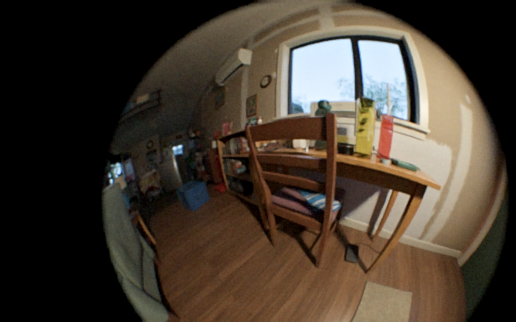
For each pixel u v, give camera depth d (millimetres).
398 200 763
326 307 489
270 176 574
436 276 424
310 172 1094
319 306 498
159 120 1207
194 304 319
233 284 566
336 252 860
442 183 478
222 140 1341
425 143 468
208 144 2178
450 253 502
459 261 354
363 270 693
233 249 830
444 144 363
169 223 919
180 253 628
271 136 414
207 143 2201
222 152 1416
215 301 414
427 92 253
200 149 2761
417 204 333
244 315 396
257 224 1131
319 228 601
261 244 914
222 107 1329
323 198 665
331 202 472
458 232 427
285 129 368
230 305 428
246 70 793
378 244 890
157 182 1495
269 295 548
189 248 716
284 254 843
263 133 420
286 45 465
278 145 613
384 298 464
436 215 580
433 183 242
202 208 1317
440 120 302
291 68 701
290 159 447
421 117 392
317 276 685
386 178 386
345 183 963
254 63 701
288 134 377
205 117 1811
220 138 1248
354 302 495
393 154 652
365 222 1014
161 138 2377
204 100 1578
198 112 1999
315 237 1007
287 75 745
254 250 852
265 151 575
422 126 420
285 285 621
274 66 670
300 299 540
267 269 716
